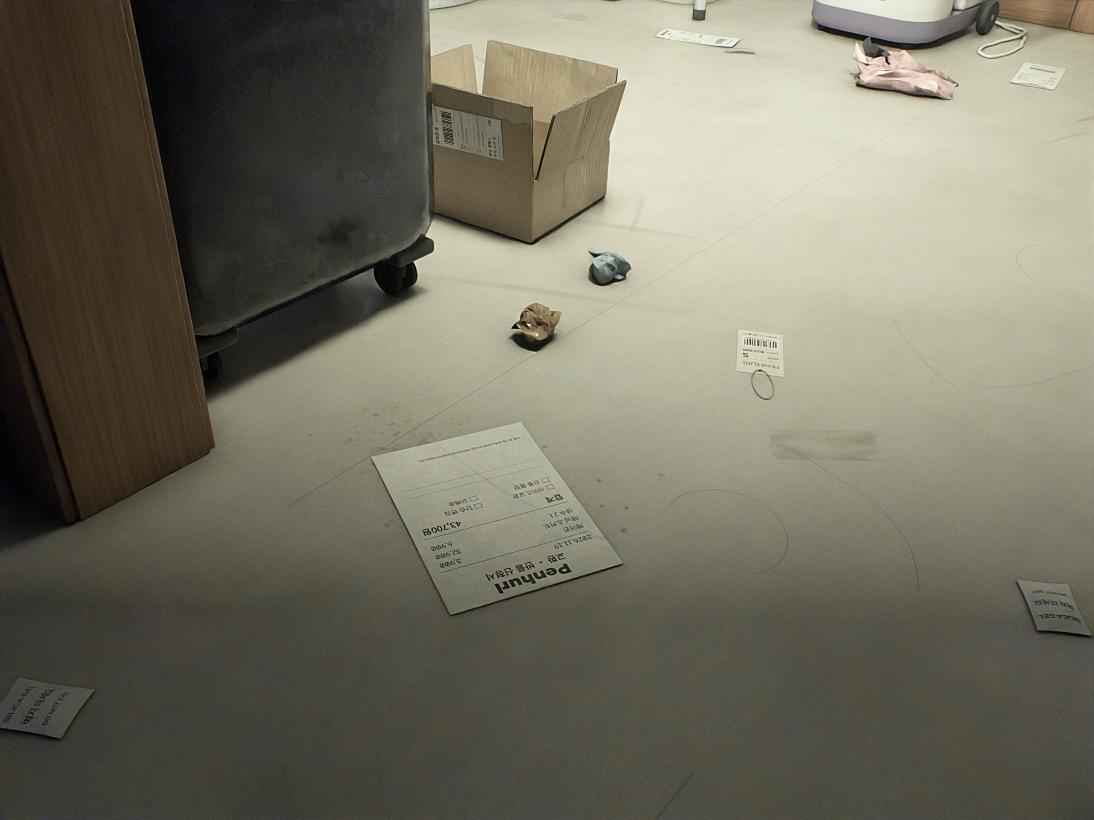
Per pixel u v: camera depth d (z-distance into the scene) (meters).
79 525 0.815
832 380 1.046
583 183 1.343
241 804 0.615
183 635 0.724
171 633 0.725
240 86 0.843
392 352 1.054
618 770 0.646
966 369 1.075
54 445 0.776
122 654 0.708
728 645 0.738
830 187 1.488
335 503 0.850
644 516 0.853
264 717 0.668
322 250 0.988
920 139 1.680
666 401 1.000
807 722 0.684
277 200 0.920
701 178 1.497
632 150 1.583
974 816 0.631
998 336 1.137
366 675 0.701
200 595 0.757
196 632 0.727
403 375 1.019
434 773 0.639
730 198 1.438
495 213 1.291
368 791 0.626
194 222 0.858
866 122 1.742
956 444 0.960
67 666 0.697
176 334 0.821
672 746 0.663
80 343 0.755
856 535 0.845
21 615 0.734
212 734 0.656
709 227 1.352
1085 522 0.873
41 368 0.737
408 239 1.086
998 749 0.673
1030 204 1.464
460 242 1.281
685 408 0.991
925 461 0.936
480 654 0.720
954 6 2.192
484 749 0.655
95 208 0.722
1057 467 0.937
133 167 0.733
